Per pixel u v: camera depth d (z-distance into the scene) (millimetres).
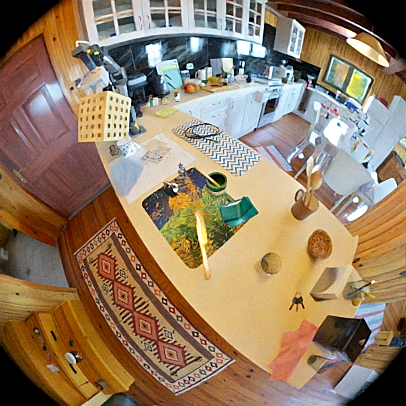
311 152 2059
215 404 420
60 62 370
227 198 536
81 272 1136
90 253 1259
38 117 563
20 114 371
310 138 1552
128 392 431
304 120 2760
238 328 314
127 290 1094
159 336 883
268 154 1968
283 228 470
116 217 1494
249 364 707
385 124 984
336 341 153
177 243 454
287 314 319
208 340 872
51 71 376
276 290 365
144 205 529
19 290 320
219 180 557
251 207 475
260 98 1525
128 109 356
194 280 396
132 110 657
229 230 473
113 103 281
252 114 1849
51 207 1192
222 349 822
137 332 885
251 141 2134
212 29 714
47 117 646
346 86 1485
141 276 1172
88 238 1353
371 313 607
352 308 264
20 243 1192
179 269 414
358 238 387
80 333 630
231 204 503
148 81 1117
